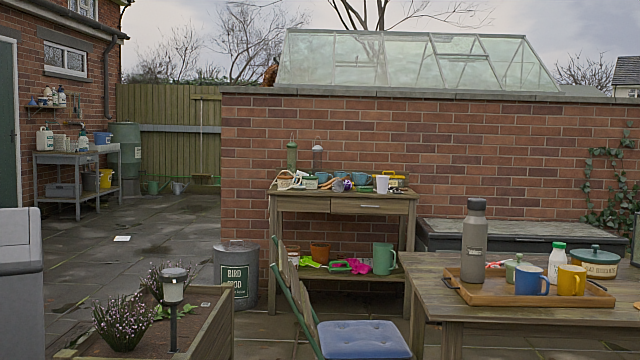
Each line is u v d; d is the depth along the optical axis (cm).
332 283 394.3
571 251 193.0
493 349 299.7
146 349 162.9
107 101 817.2
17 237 221.7
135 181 825.0
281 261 171.4
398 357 174.9
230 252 342.6
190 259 472.1
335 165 384.6
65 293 372.8
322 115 380.7
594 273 184.0
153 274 204.9
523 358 289.2
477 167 383.3
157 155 878.3
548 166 382.6
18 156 600.6
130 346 161.4
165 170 881.6
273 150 383.9
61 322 320.7
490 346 304.0
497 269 182.2
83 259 462.0
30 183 628.7
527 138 380.7
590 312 151.0
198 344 160.8
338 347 176.7
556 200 385.3
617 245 325.5
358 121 380.9
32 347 222.3
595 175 383.0
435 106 378.9
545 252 326.6
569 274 159.2
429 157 383.1
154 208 730.5
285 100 379.8
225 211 389.4
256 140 383.3
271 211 334.1
